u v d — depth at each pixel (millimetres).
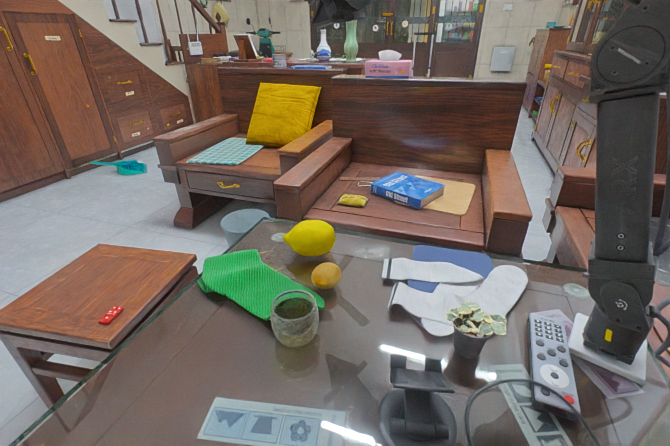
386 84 1466
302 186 1157
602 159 372
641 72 316
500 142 1428
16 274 1567
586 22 2737
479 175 1514
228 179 1675
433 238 1067
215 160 1713
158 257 985
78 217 2054
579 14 2706
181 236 1843
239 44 2193
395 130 1548
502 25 5006
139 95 3083
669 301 422
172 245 1765
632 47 313
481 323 455
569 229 1096
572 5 3964
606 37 320
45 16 2313
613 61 324
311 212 1223
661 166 1423
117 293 850
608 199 383
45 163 2447
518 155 2962
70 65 2508
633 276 393
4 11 2120
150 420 408
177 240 1808
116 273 922
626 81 324
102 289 864
